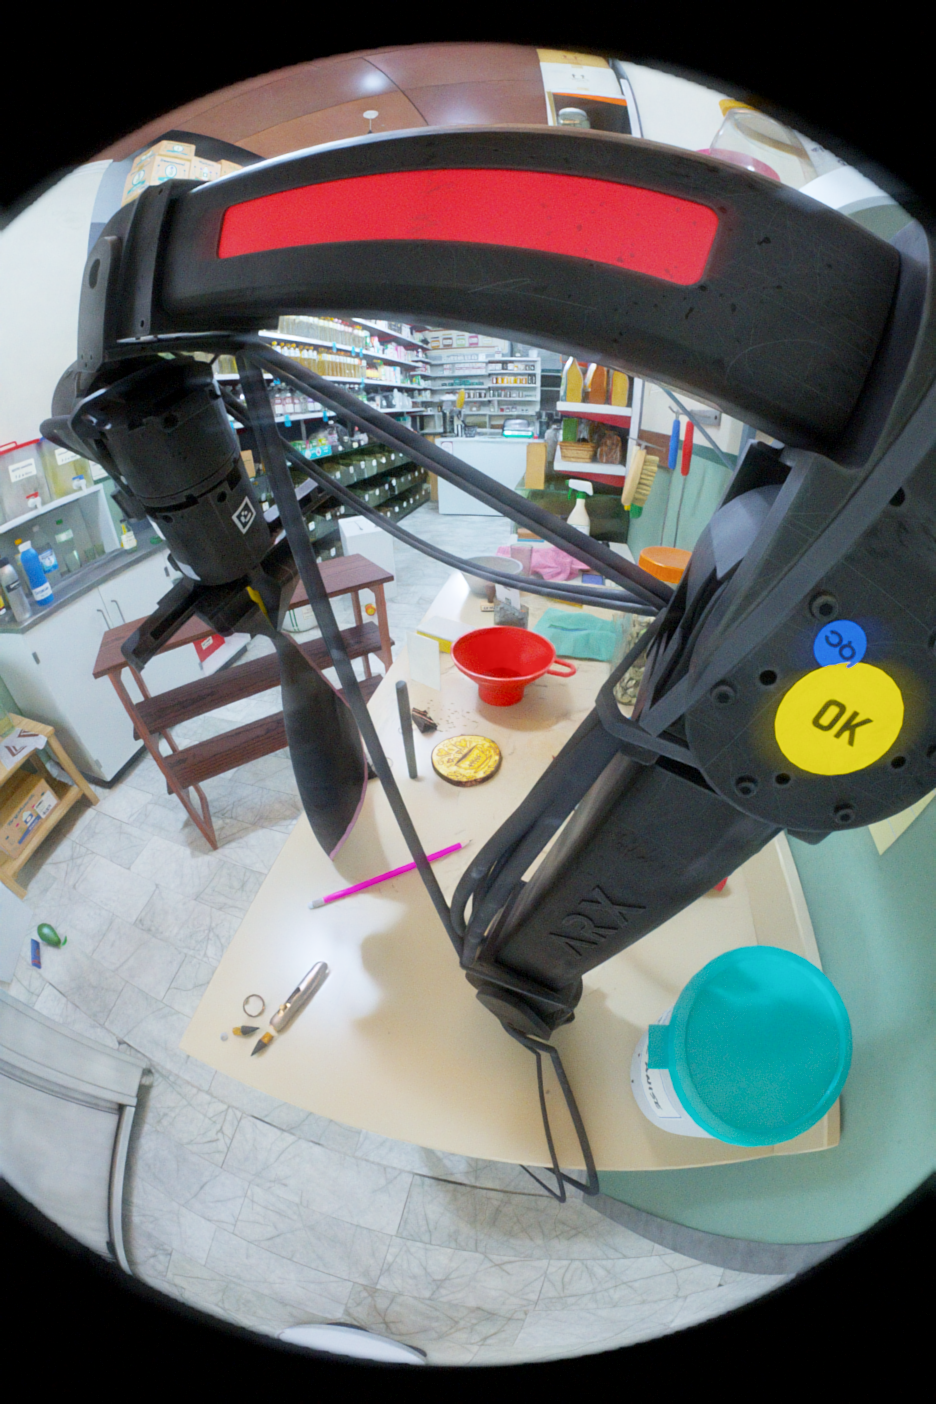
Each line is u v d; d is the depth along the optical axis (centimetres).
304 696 32.9
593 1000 31.9
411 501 524.8
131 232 6.2
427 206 5.0
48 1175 23.4
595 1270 40.8
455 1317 30.6
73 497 136.0
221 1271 31.6
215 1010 30.1
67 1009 83.0
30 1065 39.5
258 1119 72.6
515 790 51.8
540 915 17.0
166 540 18.3
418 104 87.3
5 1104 27.4
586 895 14.6
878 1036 16.0
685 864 11.5
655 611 14.6
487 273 5.6
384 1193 60.8
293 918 38.3
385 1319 28.4
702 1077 17.3
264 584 25.9
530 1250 48.1
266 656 140.1
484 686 60.9
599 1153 21.5
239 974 33.2
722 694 6.4
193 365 13.8
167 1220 40.7
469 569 23.0
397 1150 70.1
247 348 13.8
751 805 7.5
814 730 6.1
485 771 53.0
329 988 33.0
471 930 16.7
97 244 6.2
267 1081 25.8
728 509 9.8
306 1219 52.5
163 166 71.0
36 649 113.5
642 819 11.3
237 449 17.3
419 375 543.9
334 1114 24.3
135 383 13.4
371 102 79.5
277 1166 63.1
